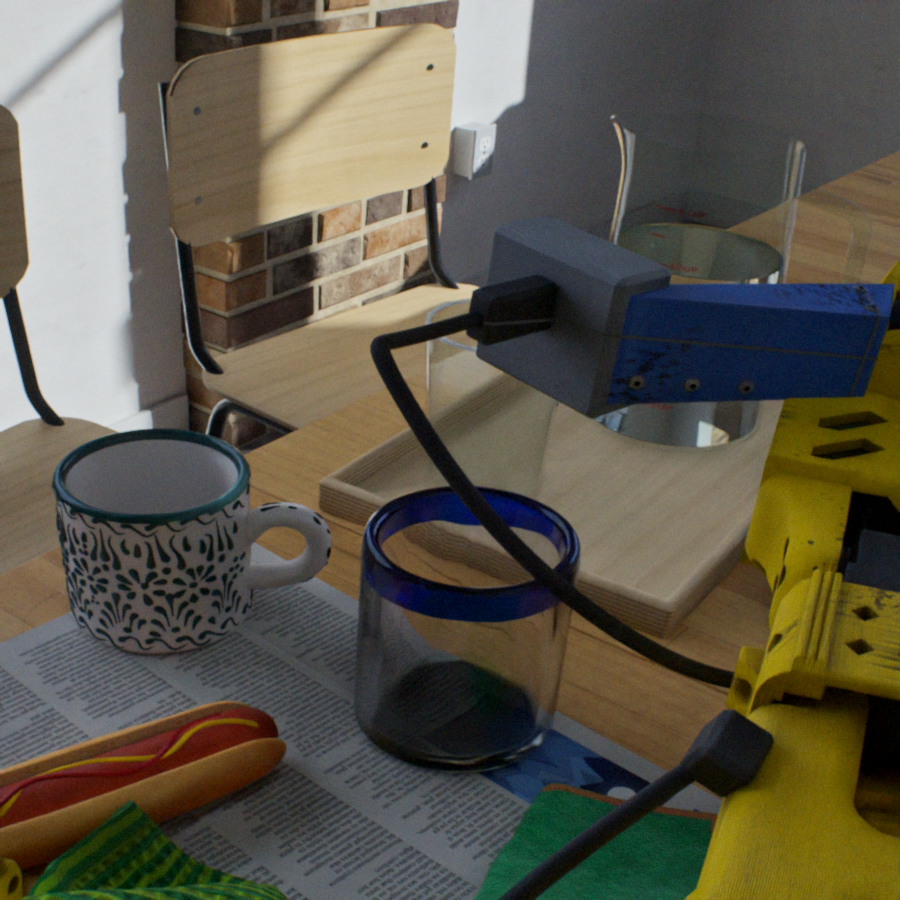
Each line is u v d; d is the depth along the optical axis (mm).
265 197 1468
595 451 777
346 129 1515
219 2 1728
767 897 166
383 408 825
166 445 623
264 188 1460
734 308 264
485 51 2391
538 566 239
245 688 581
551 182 2766
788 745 194
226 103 1355
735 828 179
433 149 1621
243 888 433
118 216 1872
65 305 1864
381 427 803
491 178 2584
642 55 2842
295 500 724
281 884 481
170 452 625
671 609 622
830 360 276
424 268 2353
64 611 622
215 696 575
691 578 642
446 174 2461
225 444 611
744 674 223
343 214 2110
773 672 201
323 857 495
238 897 424
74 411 1966
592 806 521
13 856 456
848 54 2888
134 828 463
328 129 1494
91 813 471
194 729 512
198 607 589
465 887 485
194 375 2117
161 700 570
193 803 496
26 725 548
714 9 3014
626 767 550
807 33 2922
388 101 1537
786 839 176
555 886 475
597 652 620
